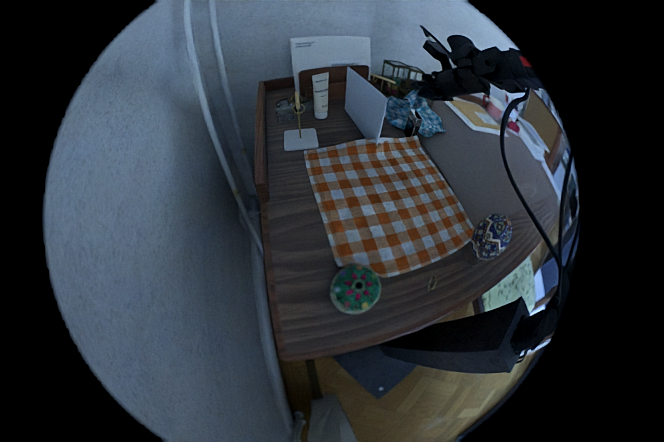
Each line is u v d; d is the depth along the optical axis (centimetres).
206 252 43.5
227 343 40.2
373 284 20.7
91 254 10.6
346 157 34.2
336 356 77.5
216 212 54.4
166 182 29.9
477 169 33.4
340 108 43.3
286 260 25.6
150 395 9.4
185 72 33.1
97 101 8.4
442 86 25.9
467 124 42.9
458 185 31.0
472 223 26.9
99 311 9.2
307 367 76.0
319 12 34.6
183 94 34.5
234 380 34.8
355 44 38.0
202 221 44.3
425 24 34.0
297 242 26.8
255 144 32.1
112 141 14.5
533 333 7.9
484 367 16.5
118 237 16.3
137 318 15.8
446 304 21.3
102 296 10.7
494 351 13.8
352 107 38.3
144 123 21.7
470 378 57.4
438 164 33.5
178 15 17.1
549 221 25.5
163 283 24.5
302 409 63.3
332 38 35.3
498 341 14.4
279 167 33.7
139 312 16.7
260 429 30.4
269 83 47.8
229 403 26.7
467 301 21.0
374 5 30.9
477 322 25.4
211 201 51.7
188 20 18.7
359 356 76.7
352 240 26.6
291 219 28.6
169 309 23.9
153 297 20.9
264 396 47.1
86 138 8.8
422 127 36.5
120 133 16.0
